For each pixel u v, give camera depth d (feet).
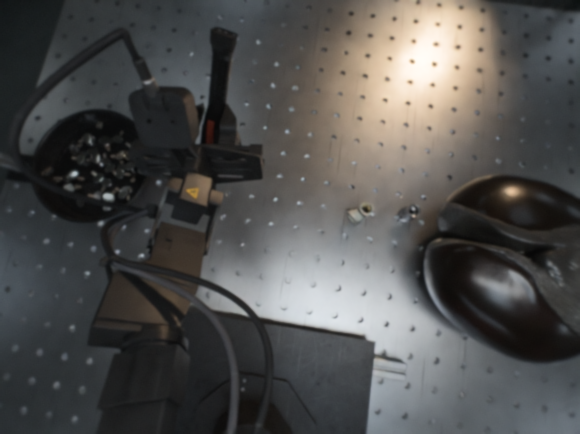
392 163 1.966
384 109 2.032
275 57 2.110
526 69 2.072
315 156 1.980
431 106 2.055
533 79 2.058
